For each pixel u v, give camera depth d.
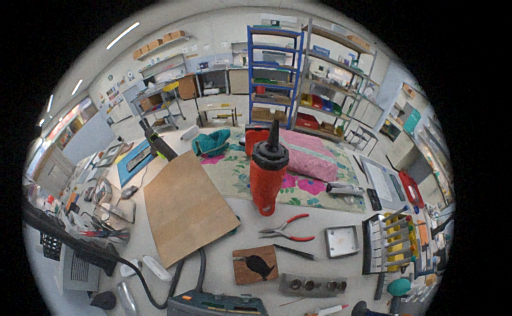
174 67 2.047
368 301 0.158
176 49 1.488
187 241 0.268
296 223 0.285
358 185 0.321
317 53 0.541
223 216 0.288
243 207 0.311
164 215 0.308
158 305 0.200
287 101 1.333
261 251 0.255
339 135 1.521
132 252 0.266
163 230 0.290
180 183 0.345
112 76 1.494
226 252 0.266
